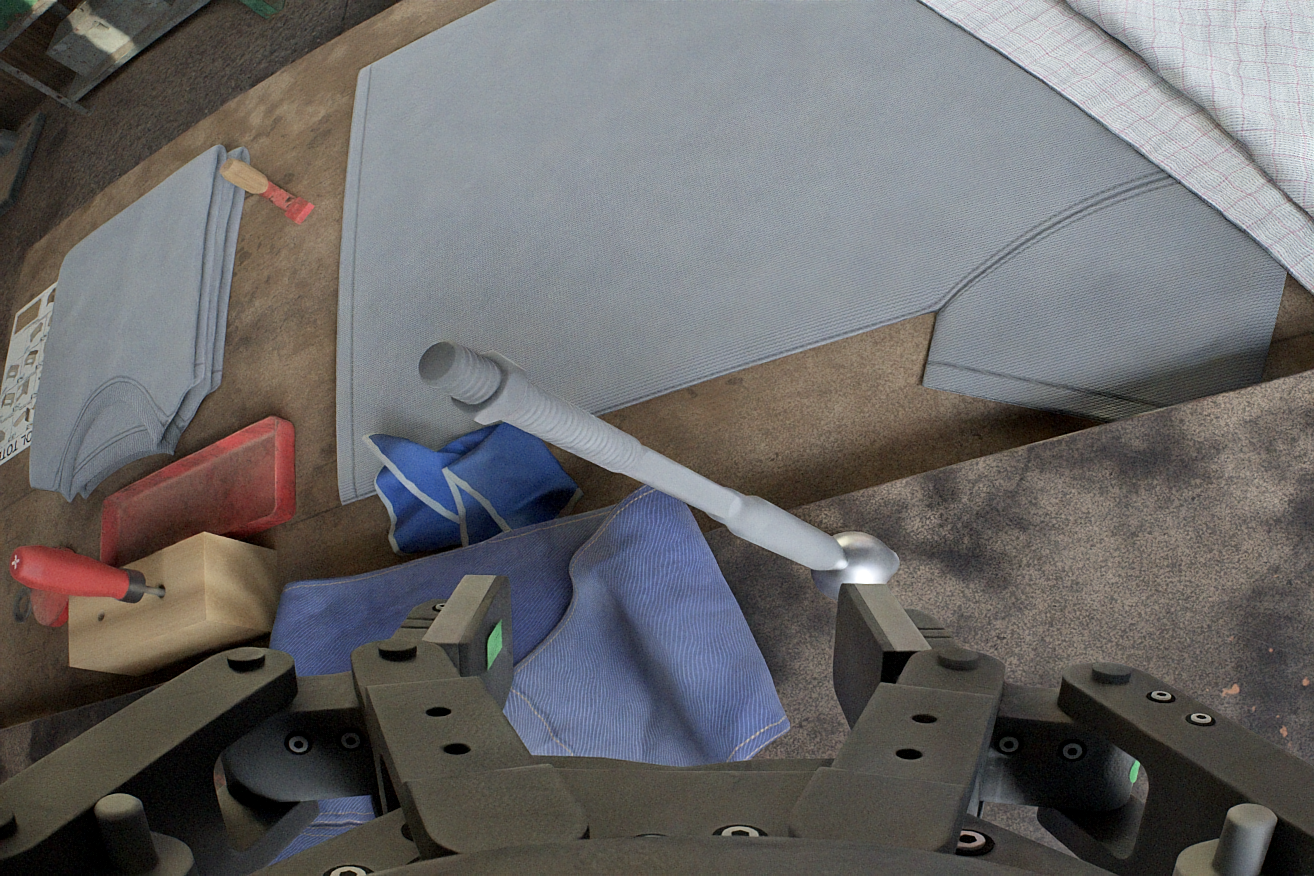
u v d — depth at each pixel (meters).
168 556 0.628
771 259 0.605
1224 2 0.544
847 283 0.584
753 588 0.503
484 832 0.070
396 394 0.675
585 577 0.483
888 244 0.583
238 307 0.779
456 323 0.674
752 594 0.502
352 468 0.670
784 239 0.606
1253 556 0.433
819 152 0.616
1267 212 0.512
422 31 0.809
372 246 0.729
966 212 0.573
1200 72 0.526
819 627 0.487
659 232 0.638
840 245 0.593
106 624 0.639
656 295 0.624
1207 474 0.449
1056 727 0.126
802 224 0.605
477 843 0.068
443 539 0.623
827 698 0.477
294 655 0.559
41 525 0.818
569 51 0.722
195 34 2.585
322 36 2.252
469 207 0.704
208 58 2.478
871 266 0.582
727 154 0.639
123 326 0.788
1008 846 0.088
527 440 0.612
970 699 0.109
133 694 0.638
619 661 0.503
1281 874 0.091
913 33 0.622
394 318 0.697
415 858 0.077
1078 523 0.462
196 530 0.720
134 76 2.671
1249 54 0.530
